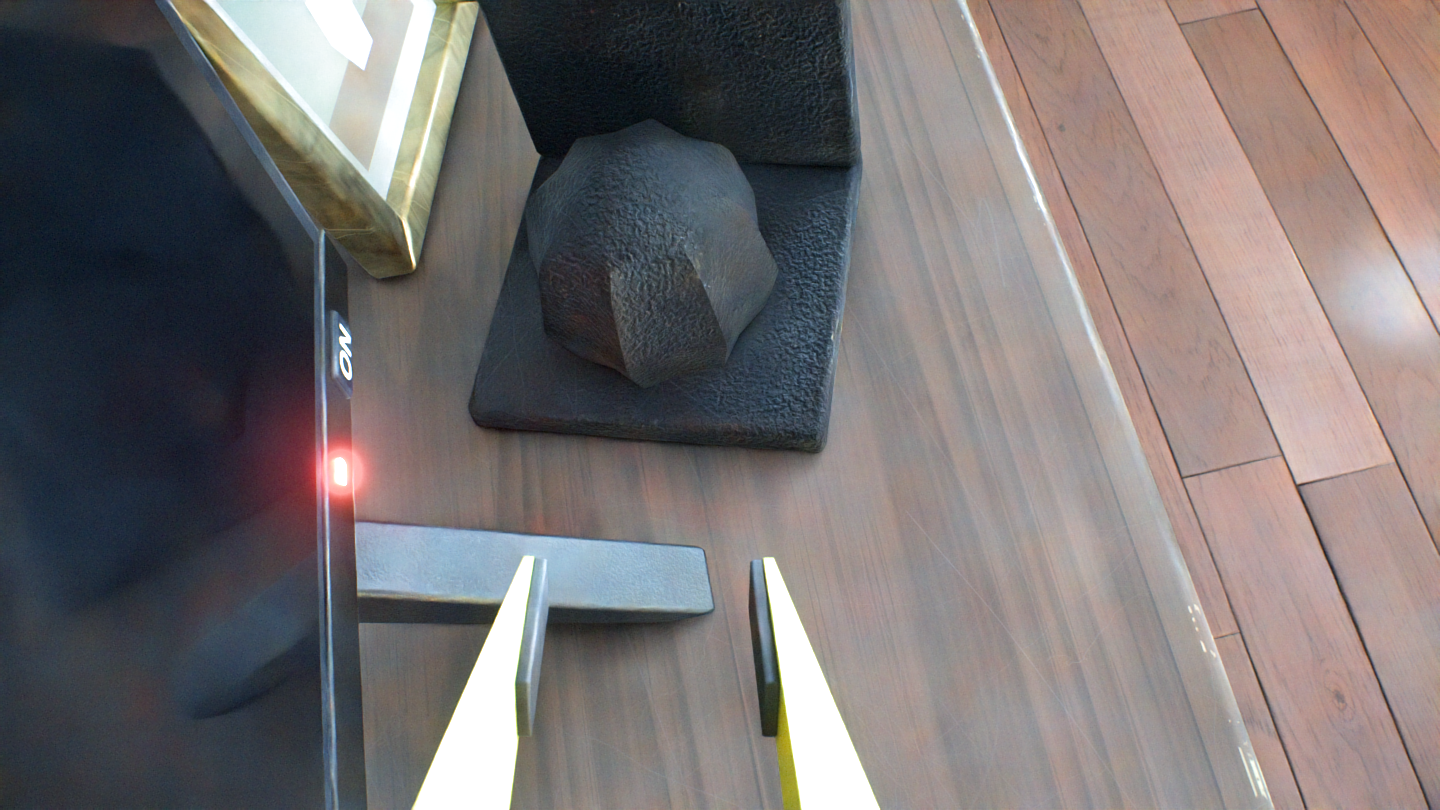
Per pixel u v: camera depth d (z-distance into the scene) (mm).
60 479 191
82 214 215
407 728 358
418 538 330
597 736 350
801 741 161
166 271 245
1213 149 1159
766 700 176
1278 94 1182
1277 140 1155
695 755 344
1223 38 1224
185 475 234
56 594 183
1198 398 1037
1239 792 320
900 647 352
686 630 363
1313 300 1067
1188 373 1049
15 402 183
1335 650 921
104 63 235
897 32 466
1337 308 1061
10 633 169
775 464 385
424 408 411
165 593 216
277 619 261
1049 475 372
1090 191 1153
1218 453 1011
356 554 319
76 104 221
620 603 350
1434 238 1082
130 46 248
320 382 321
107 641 194
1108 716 335
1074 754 331
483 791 150
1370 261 1079
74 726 179
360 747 287
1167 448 1019
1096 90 1210
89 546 195
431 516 391
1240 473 1000
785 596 193
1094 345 391
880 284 412
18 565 175
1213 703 333
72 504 193
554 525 384
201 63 285
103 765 184
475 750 157
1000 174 428
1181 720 332
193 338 251
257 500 265
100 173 225
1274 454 1004
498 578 335
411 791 349
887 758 337
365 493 398
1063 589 354
